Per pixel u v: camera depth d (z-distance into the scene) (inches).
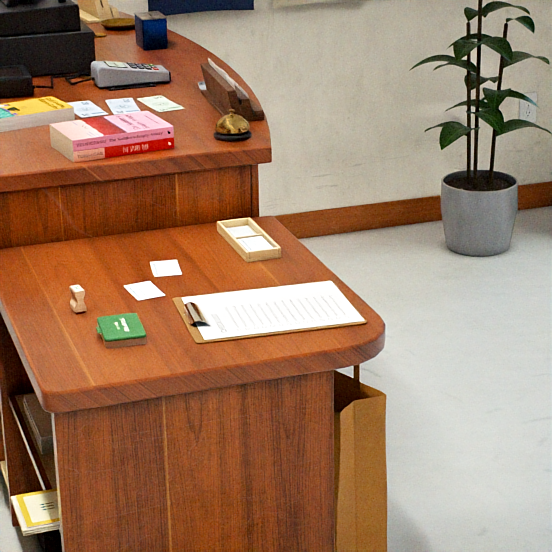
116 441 99.00
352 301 109.48
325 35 204.70
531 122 207.49
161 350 101.57
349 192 213.85
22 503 108.15
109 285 113.40
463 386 165.73
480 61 198.31
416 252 207.24
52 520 105.78
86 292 112.09
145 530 101.98
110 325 104.06
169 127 125.37
